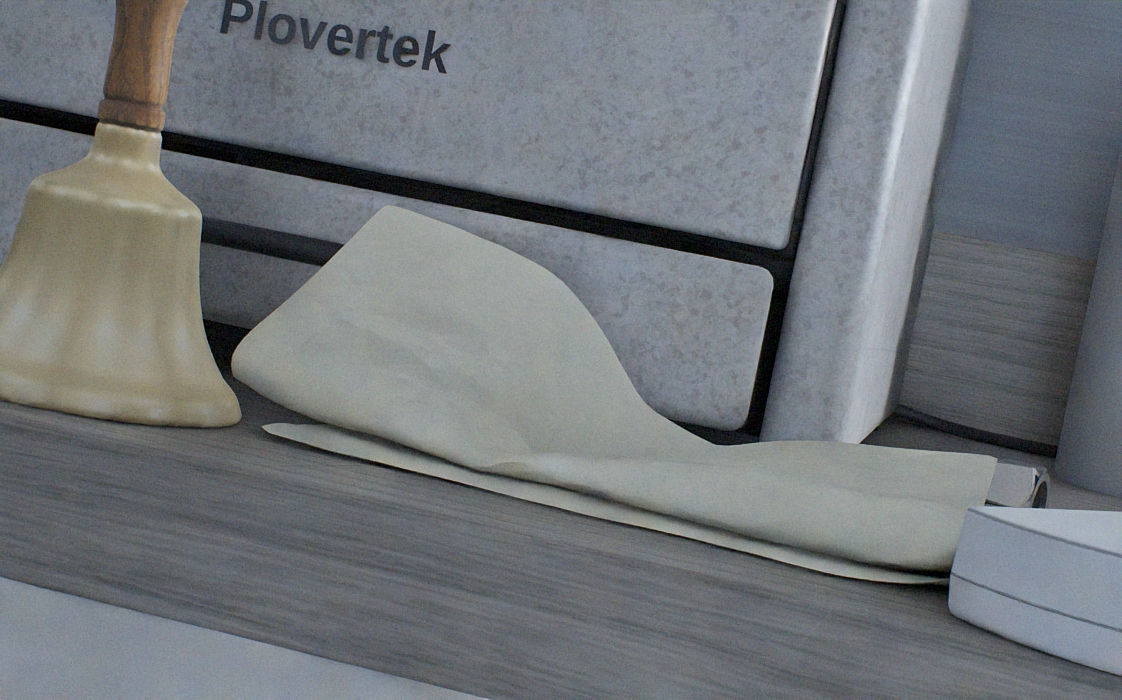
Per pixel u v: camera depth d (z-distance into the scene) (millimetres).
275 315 538
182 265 496
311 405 518
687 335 580
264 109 620
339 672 458
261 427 512
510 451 505
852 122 588
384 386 508
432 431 496
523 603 426
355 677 457
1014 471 567
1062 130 1001
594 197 598
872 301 608
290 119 618
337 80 615
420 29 608
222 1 622
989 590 411
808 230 594
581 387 548
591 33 597
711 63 589
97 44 632
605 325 586
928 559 450
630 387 564
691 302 580
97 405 469
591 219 611
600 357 557
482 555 427
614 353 563
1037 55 1003
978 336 993
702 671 417
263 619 439
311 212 605
